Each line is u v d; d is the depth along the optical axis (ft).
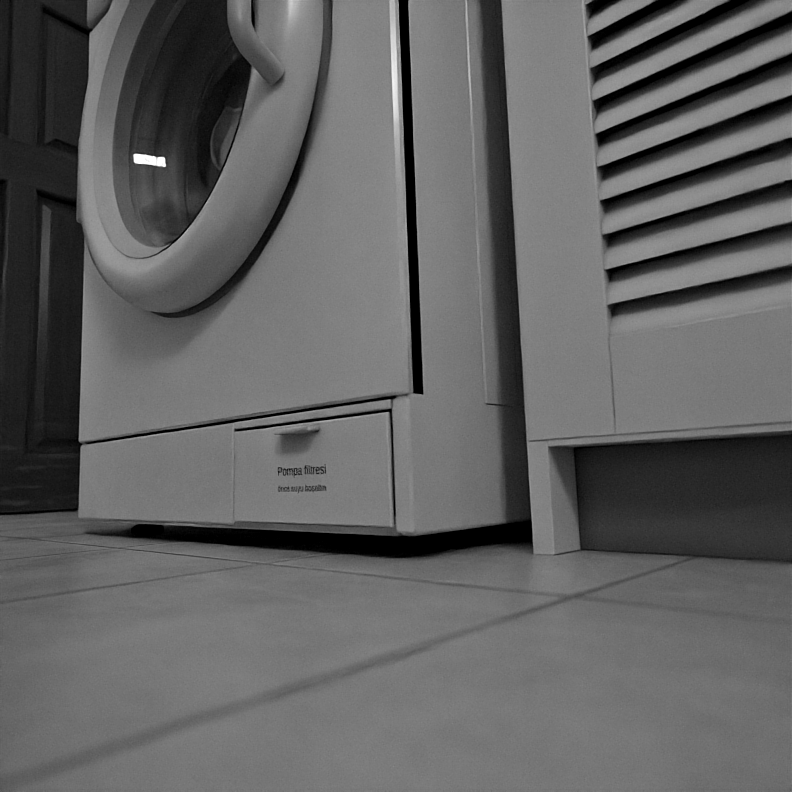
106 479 2.653
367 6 1.742
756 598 0.976
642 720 0.514
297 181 1.945
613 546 1.592
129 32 2.545
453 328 1.716
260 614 0.974
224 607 1.039
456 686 0.610
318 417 1.772
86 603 1.122
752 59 1.340
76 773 0.454
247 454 1.981
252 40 1.680
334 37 1.829
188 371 2.253
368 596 1.092
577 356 1.547
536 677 0.629
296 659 0.721
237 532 2.626
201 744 0.495
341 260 1.741
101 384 2.738
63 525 3.600
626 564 1.369
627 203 1.530
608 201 2.034
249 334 2.014
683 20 1.443
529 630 0.819
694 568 1.286
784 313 1.257
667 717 0.519
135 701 0.600
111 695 0.620
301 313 1.843
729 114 1.362
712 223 1.381
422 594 1.094
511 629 0.827
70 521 4.023
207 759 0.468
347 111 1.768
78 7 6.335
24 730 0.539
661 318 1.431
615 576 1.217
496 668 0.663
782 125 1.297
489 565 1.418
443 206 1.745
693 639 0.752
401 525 1.534
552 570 1.317
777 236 1.311
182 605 1.069
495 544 1.844
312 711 0.557
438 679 0.633
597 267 1.529
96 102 2.635
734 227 1.339
